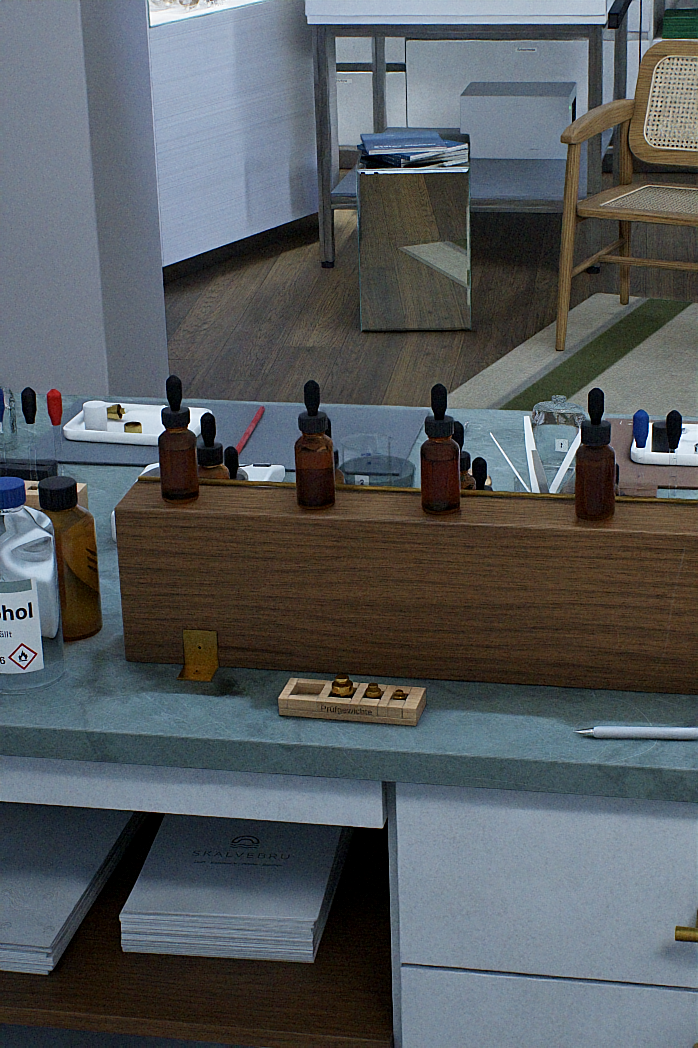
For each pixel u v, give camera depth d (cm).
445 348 590.6
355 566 186.8
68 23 443.3
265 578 188.9
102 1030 197.7
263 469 228.7
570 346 586.8
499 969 186.7
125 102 473.6
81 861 216.0
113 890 216.9
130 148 478.6
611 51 759.6
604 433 180.5
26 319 468.6
